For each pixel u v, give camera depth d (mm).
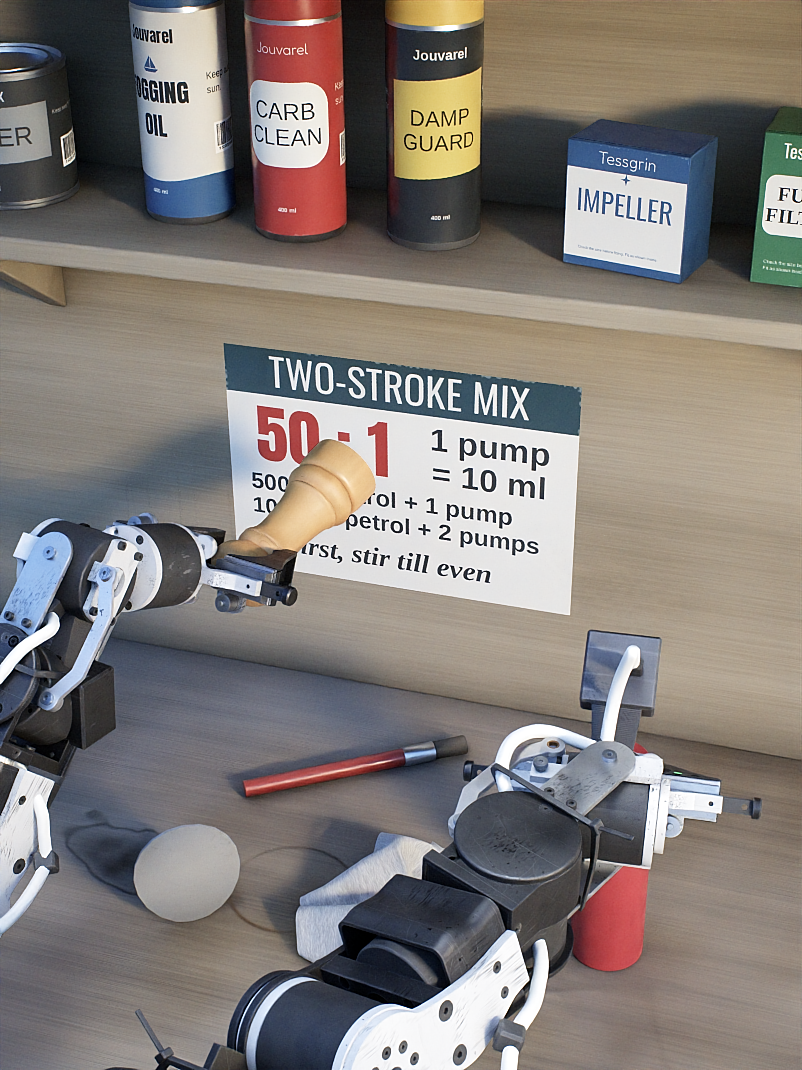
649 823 869
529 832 828
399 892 819
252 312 1343
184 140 1158
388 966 787
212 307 1352
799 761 1389
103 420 1440
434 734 1424
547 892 809
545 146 1202
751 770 1379
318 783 1368
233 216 1206
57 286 1373
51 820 1329
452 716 1447
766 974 1179
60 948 1206
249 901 1247
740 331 1040
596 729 930
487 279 1096
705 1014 1147
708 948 1202
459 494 1367
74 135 1313
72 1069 1108
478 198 1144
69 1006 1157
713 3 1118
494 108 1199
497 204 1225
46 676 979
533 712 1454
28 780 983
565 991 1166
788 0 1103
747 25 1118
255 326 1348
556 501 1343
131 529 1064
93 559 1004
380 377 1336
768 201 1059
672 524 1321
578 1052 1118
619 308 1057
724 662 1369
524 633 1416
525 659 1429
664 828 876
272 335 1348
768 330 1034
